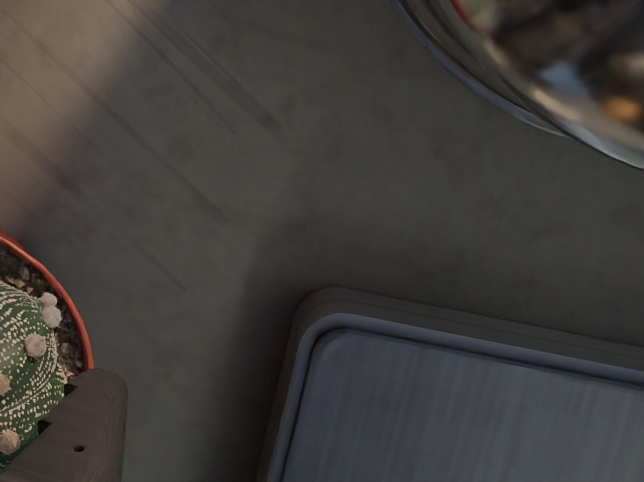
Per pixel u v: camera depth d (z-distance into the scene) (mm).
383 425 314
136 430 334
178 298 327
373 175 323
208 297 327
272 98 318
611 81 254
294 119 319
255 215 324
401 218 326
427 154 323
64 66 313
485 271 330
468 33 262
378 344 310
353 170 323
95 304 326
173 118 317
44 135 316
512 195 327
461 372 313
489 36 259
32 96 314
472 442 316
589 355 321
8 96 314
